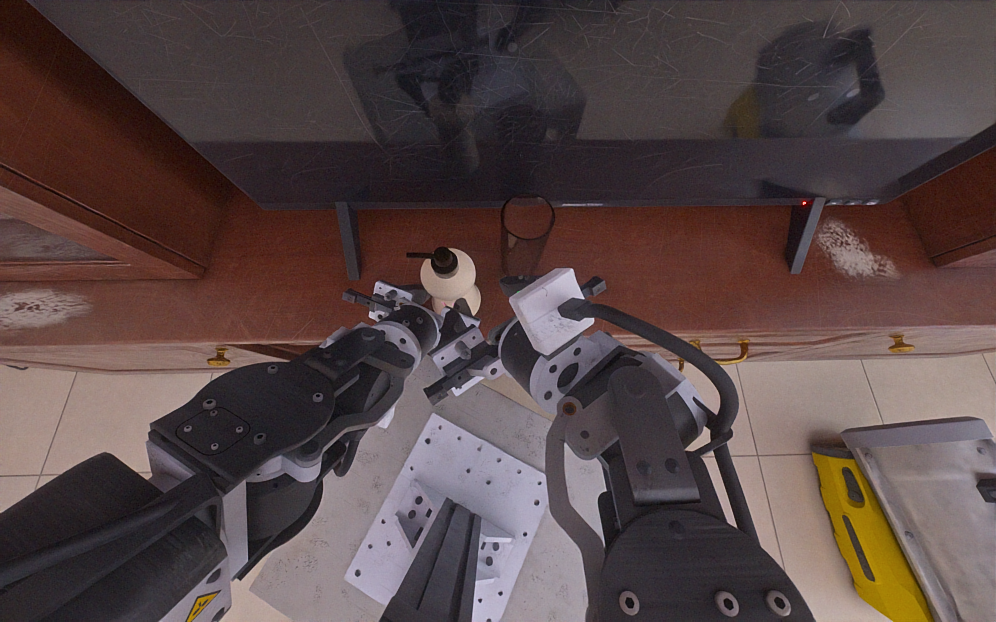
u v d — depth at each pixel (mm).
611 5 266
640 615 113
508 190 487
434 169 441
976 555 662
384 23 275
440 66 310
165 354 681
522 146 406
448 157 421
